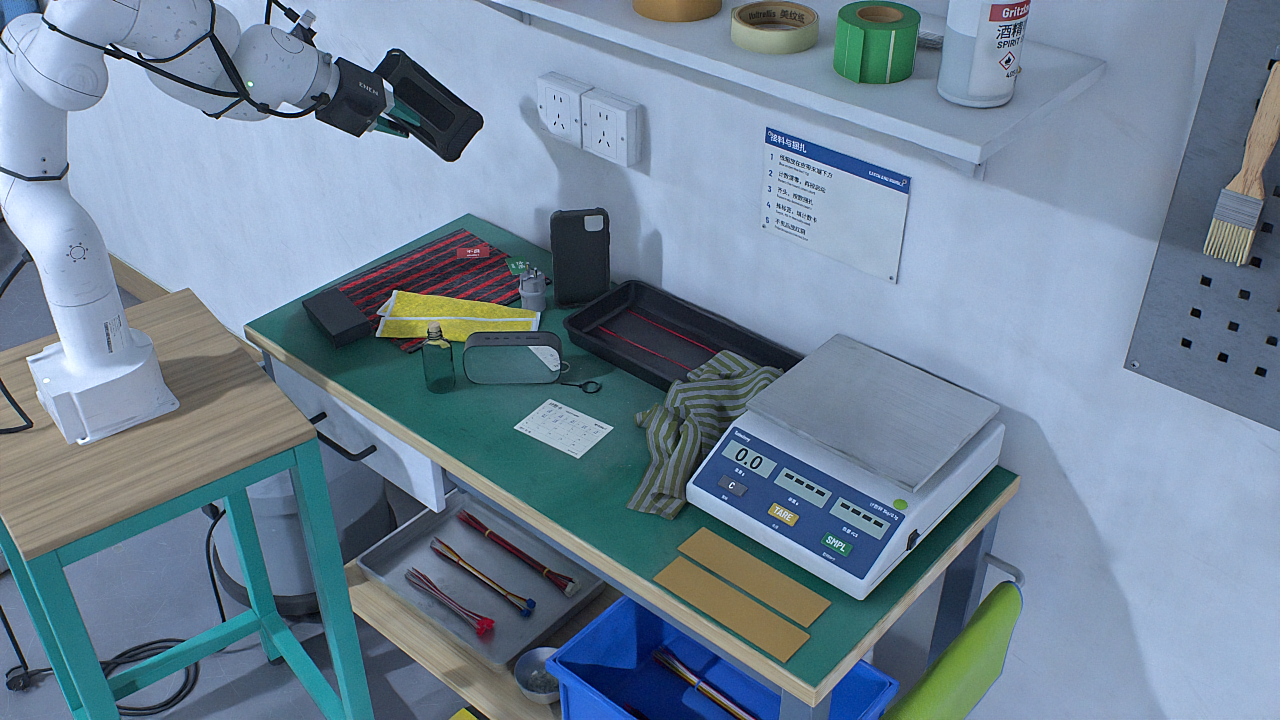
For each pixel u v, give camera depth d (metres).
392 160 2.170
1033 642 1.657
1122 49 1.214
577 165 1.843
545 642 2.002
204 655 2.148
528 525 1.535
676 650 1.982
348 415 1.693
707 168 1.666
